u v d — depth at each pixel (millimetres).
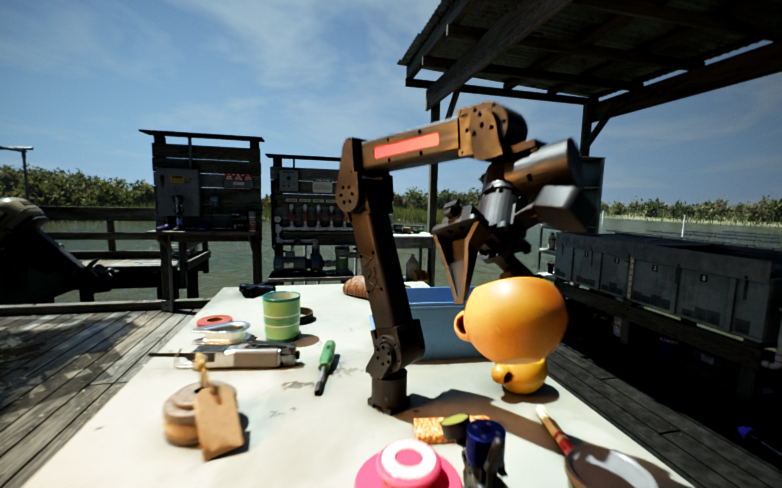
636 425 2041
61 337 3067
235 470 468
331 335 938
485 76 4381
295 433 544
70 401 2133
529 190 424
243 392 654
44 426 1900
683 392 2419
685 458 1783
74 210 6607
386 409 597
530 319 305
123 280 5764
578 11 2850
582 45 3158
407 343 582
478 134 444
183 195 3616
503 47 2550
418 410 612
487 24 3154
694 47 3310
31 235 4421
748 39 3084
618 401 2287
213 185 3771
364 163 589
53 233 6573
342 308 1172
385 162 560
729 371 2463
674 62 3404
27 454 1695
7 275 4353
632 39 3240
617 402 2275
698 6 2668
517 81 4237
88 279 4645
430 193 4290
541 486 454
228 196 3818
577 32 3189
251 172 3843
